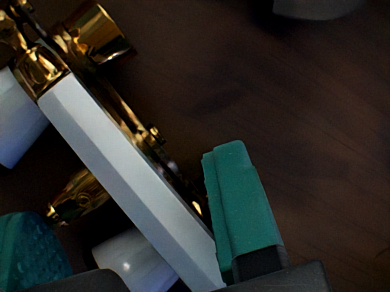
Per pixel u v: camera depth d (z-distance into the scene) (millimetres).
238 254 128
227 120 201
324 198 214
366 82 204
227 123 201
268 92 200
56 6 183
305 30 196
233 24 192
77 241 206
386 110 208
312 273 109
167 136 200
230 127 202
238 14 192
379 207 219
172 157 202
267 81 199
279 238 140
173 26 190
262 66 198
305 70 200
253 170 148
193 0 189
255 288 111
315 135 207
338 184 214
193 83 196
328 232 218
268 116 203
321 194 214
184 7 189
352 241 221
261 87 200
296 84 201
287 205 213
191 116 199
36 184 198
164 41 191
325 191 214
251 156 206
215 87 197
